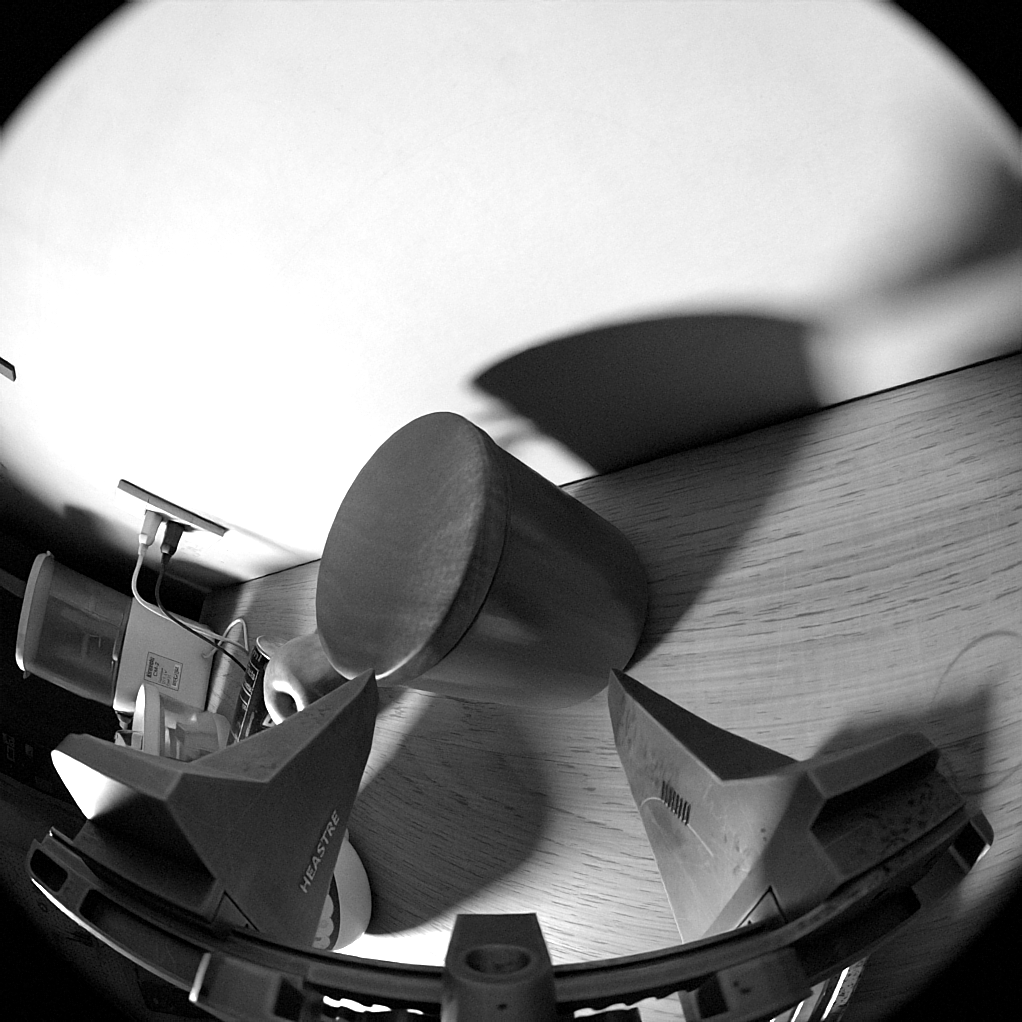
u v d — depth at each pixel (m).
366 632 0.139
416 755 0.246
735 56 0.059
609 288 0.138
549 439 0.221
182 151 0.086
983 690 0.083
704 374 0.167
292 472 0.278
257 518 0.361
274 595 0.487
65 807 0.819
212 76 0.064
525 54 0.071
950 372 0.126
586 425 0.207
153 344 0.170
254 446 0.252
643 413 0.194
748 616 0.160
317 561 0.433
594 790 0.171
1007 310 0.085
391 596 0.136
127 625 0.497
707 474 0.196
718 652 0.163
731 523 0.180
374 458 0.181
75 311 0.141
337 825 0.082
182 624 0.374
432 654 0.122
